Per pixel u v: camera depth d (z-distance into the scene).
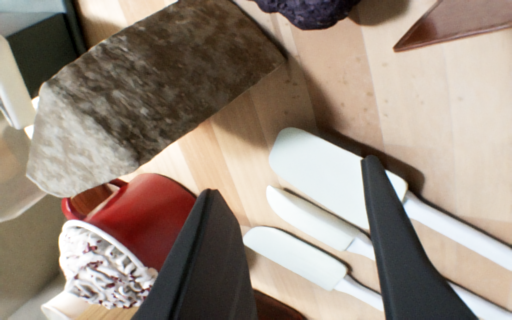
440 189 0.304
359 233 0.361
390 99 0.284
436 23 0.172
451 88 0.258
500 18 0.146
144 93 0.246
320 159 0.325
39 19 0.358
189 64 0.262
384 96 0.285
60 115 0.240
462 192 0.296
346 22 0.267
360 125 0.307
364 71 0.281
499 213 0.289
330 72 0.294
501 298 0.331
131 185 0.449
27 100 0.336
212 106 0.262
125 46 0.250
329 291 0.438
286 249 0.416
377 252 0.068
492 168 0.273
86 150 0.248
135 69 0.248
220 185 0.421
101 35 0.380
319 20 0.222
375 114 0.296
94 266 0.387
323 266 0.404
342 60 0.284
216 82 0.267
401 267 0.064
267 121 0.347
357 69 0.283
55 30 0.366
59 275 2.016
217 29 0.280
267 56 0.295
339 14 0.220
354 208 0.332
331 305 0.451
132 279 0.392
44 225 1.950
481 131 0.263
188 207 0.442
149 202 0.428
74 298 0.555
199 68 0.264
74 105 0.232
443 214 0.307
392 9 0.247
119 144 0.236
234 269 0.092
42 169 0.291
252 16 0.297
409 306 0.058
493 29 0.141
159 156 0.442
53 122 0.247
